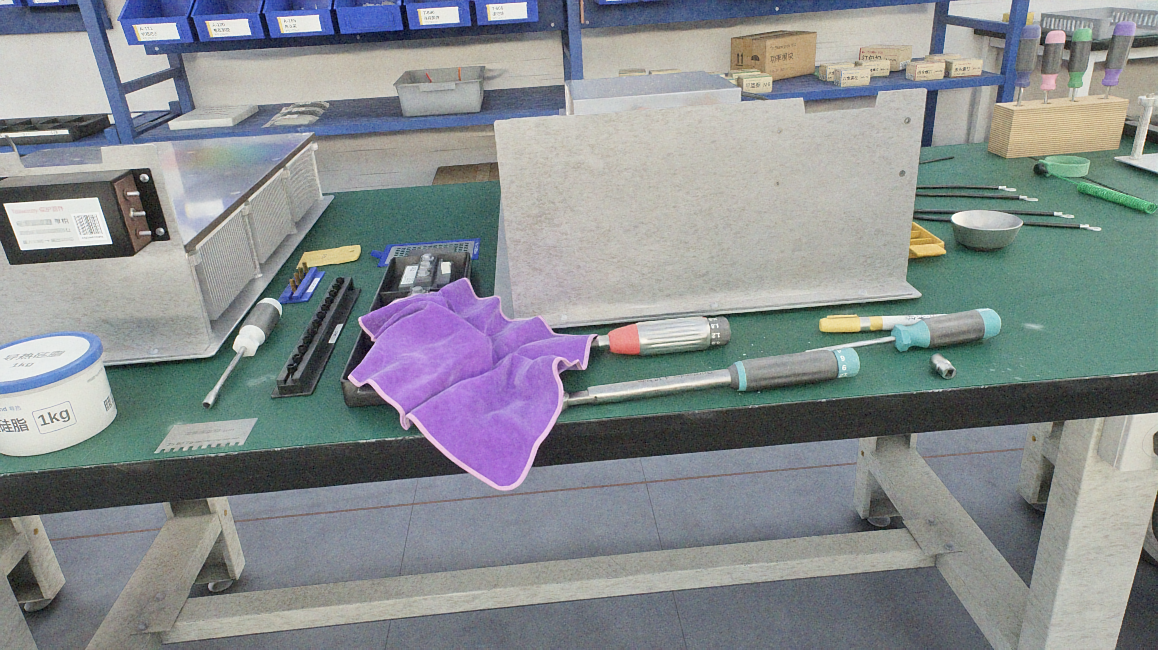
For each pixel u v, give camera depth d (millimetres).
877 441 1744
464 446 724
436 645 1561
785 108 852
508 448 730
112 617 1402
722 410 742
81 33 3145
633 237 895
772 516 1850
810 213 899
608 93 1195
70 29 3117
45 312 879
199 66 3221
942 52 3323
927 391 751
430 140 3401
